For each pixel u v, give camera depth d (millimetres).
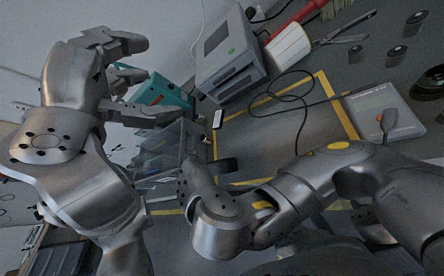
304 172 167
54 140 116
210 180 202
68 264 2643
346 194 179
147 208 248
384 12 322
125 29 628
